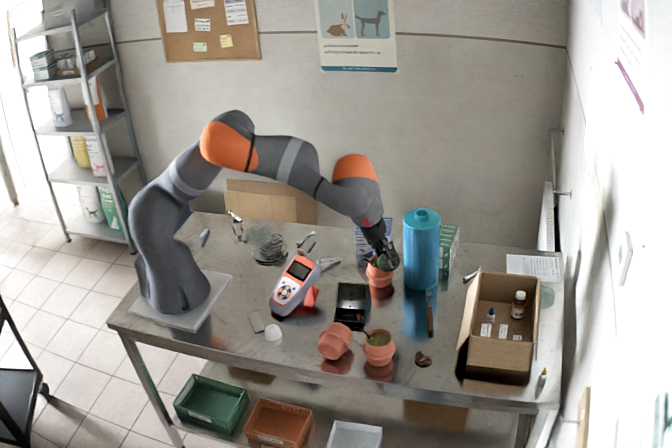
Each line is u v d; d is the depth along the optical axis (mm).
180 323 1930
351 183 1562
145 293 2044
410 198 3358
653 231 848
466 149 3067
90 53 3218
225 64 3212
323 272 2126
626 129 1131
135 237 1799
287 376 1836
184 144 3639
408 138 3140
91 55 3229
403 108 3046
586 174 1763
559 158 2788
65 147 5259
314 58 3032
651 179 887
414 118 3060
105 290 3540
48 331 3222
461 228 3366
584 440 1068
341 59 2989
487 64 2755
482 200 3215
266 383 2533
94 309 3387
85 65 3180
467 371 1671
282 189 3589
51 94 3380
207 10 3026
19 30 4207
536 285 1804
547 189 2761
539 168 2986
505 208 3196
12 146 4429
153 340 1929
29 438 2300
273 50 3074
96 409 2702
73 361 3005
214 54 3181
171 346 1956
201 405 2435
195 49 3195
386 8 2749
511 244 3319
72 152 3959
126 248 3922
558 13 2468
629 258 1001
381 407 2370
